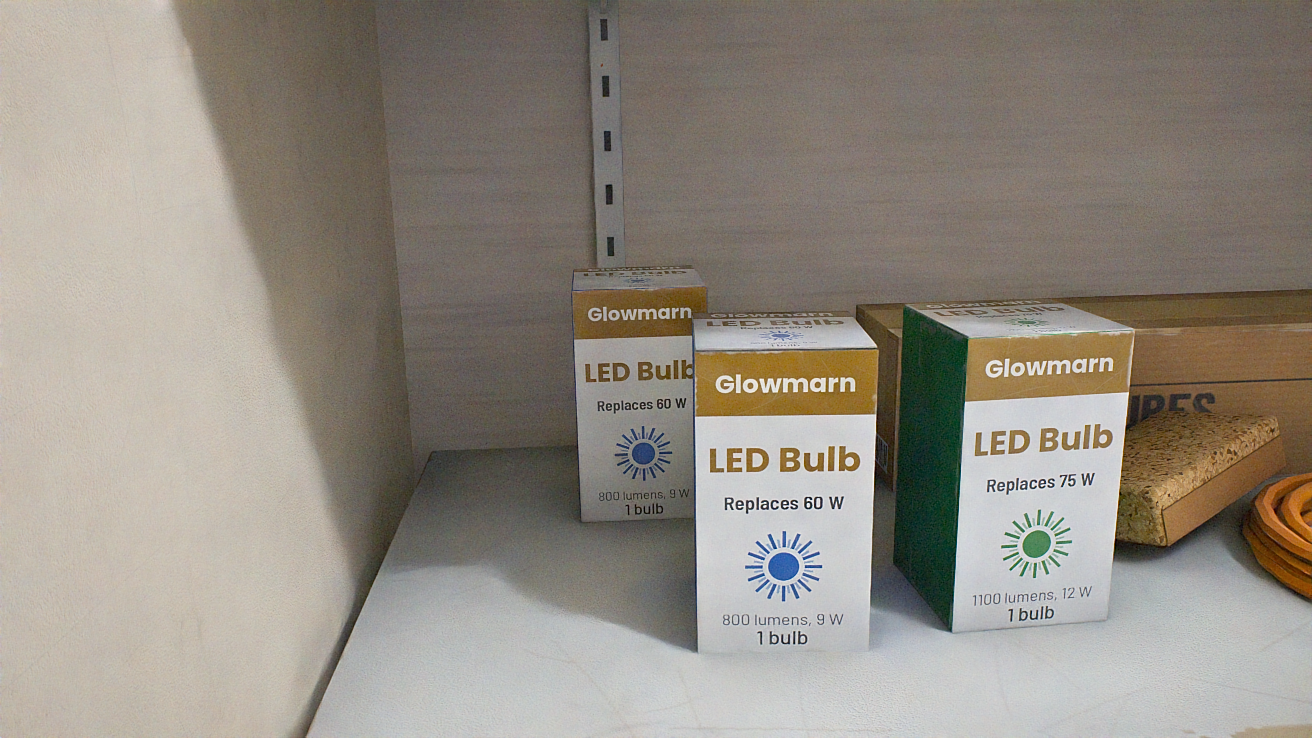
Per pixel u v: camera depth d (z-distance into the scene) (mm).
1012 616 426
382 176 612
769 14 624
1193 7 639
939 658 407
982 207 662
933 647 415
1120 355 404
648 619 442
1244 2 640
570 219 647
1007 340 396
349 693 391
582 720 371
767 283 665
